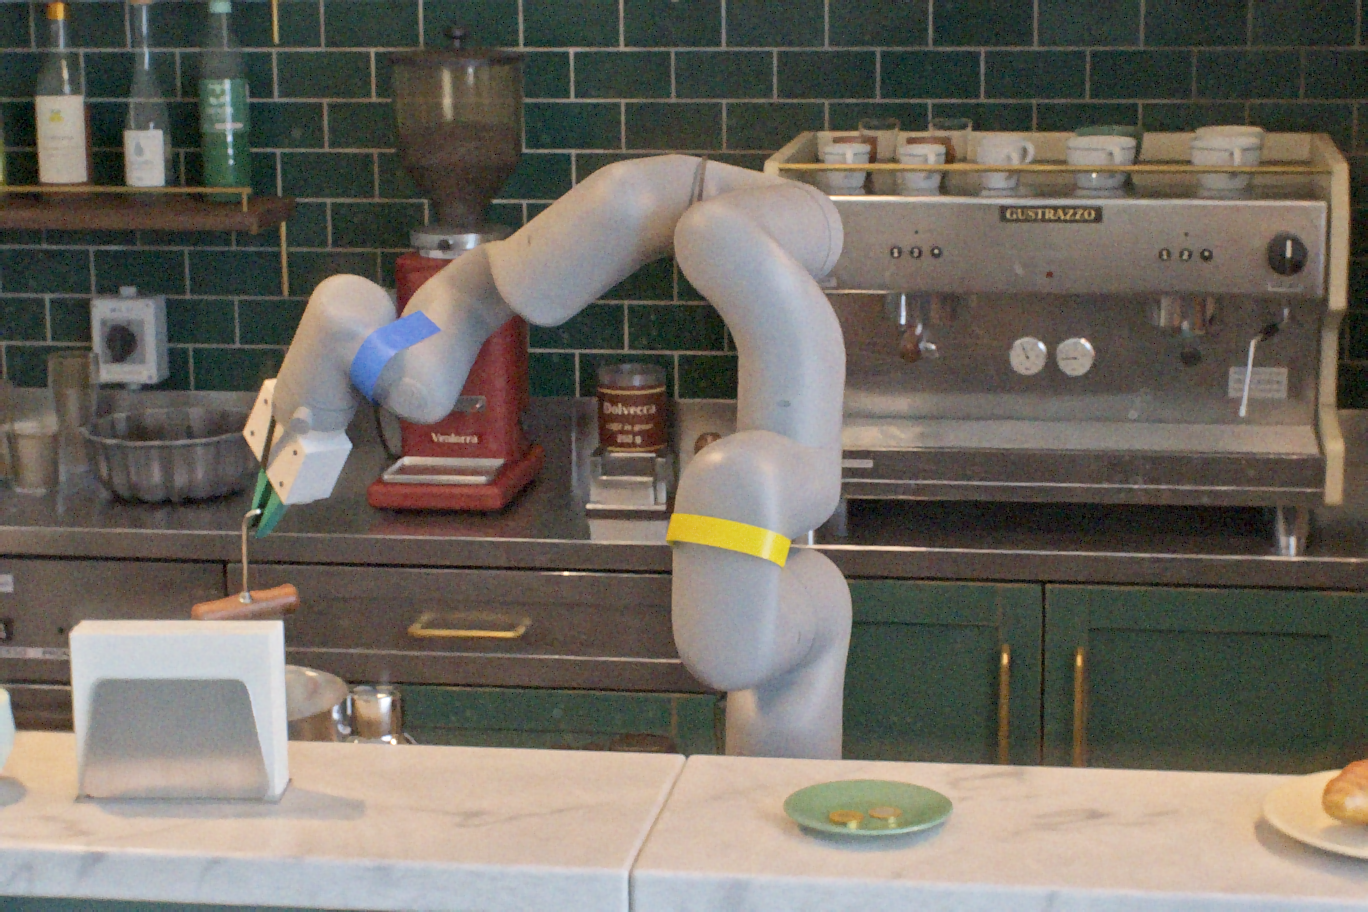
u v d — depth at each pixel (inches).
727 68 169.30
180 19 173.60
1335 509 156.59
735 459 89.38
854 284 149.84
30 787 85.38
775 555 89.25
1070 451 154.82
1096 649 148.59
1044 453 147.53
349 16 172.03
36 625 158.76
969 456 148.14
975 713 150.22
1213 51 164.99
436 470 160.03
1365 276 166.23
